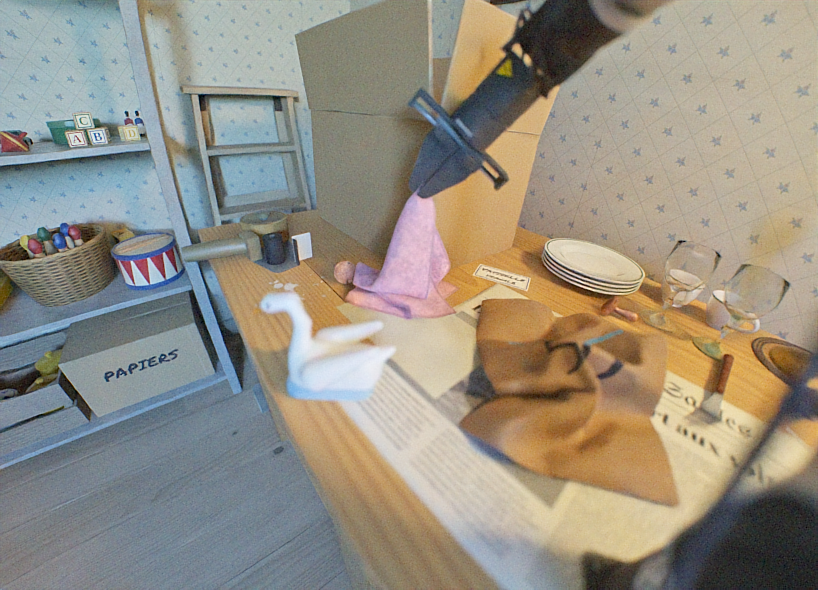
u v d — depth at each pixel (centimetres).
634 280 51.0
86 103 76.8
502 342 36.7
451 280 53.7
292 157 119.6
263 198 121.7
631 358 30.5
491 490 23.5
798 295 44.4
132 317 96.2
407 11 33.2
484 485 23.9
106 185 90.1
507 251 67.7
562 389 29.1
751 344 44.0
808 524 7.1
